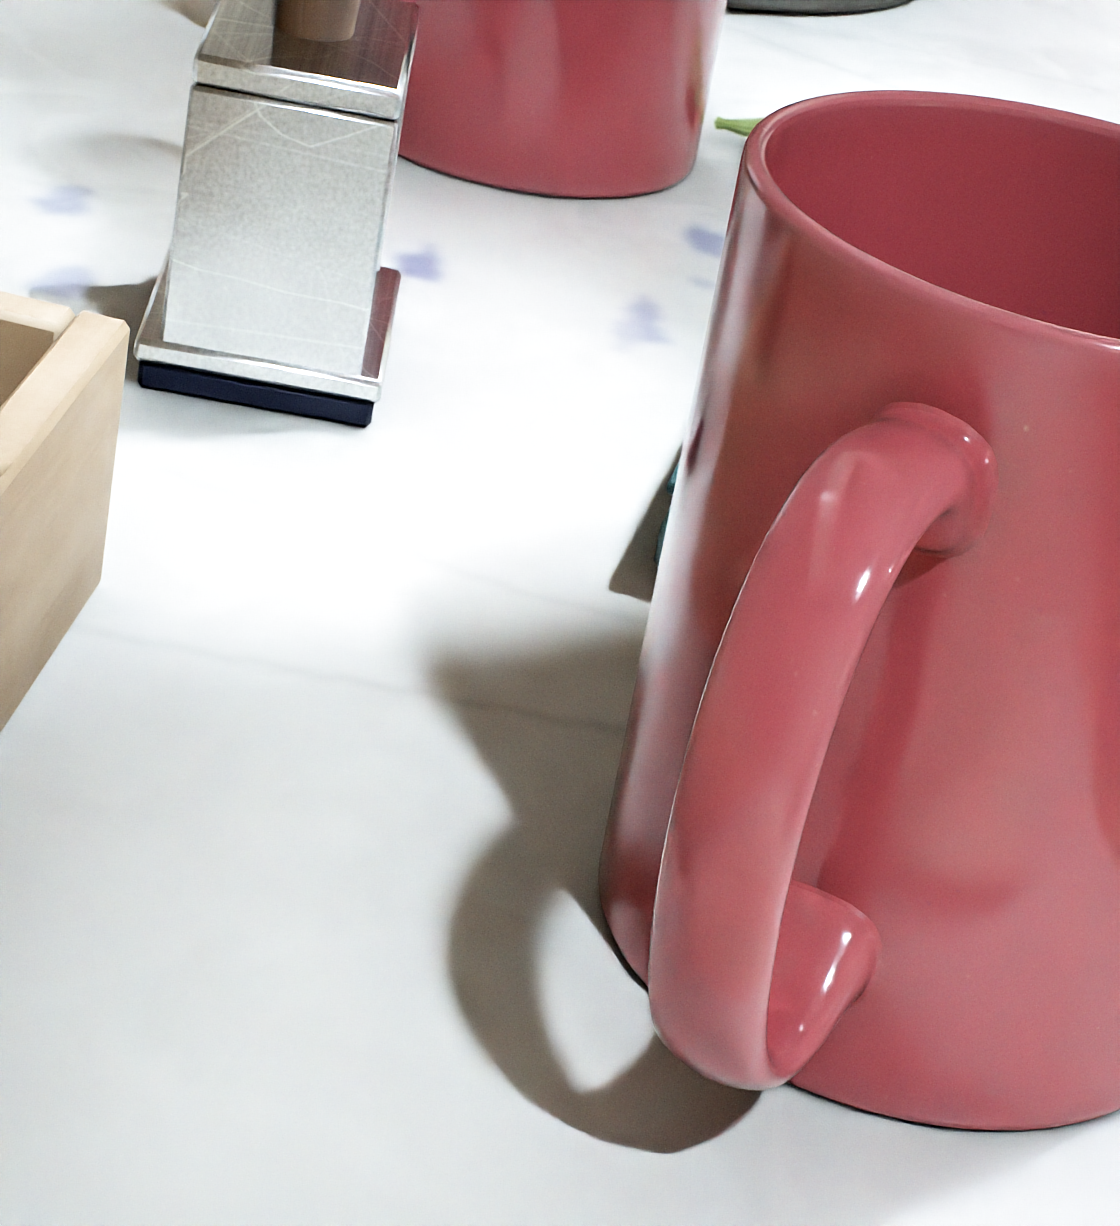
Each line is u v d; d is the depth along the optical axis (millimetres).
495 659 447
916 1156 359
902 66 755
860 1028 359
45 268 543
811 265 335
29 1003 353
